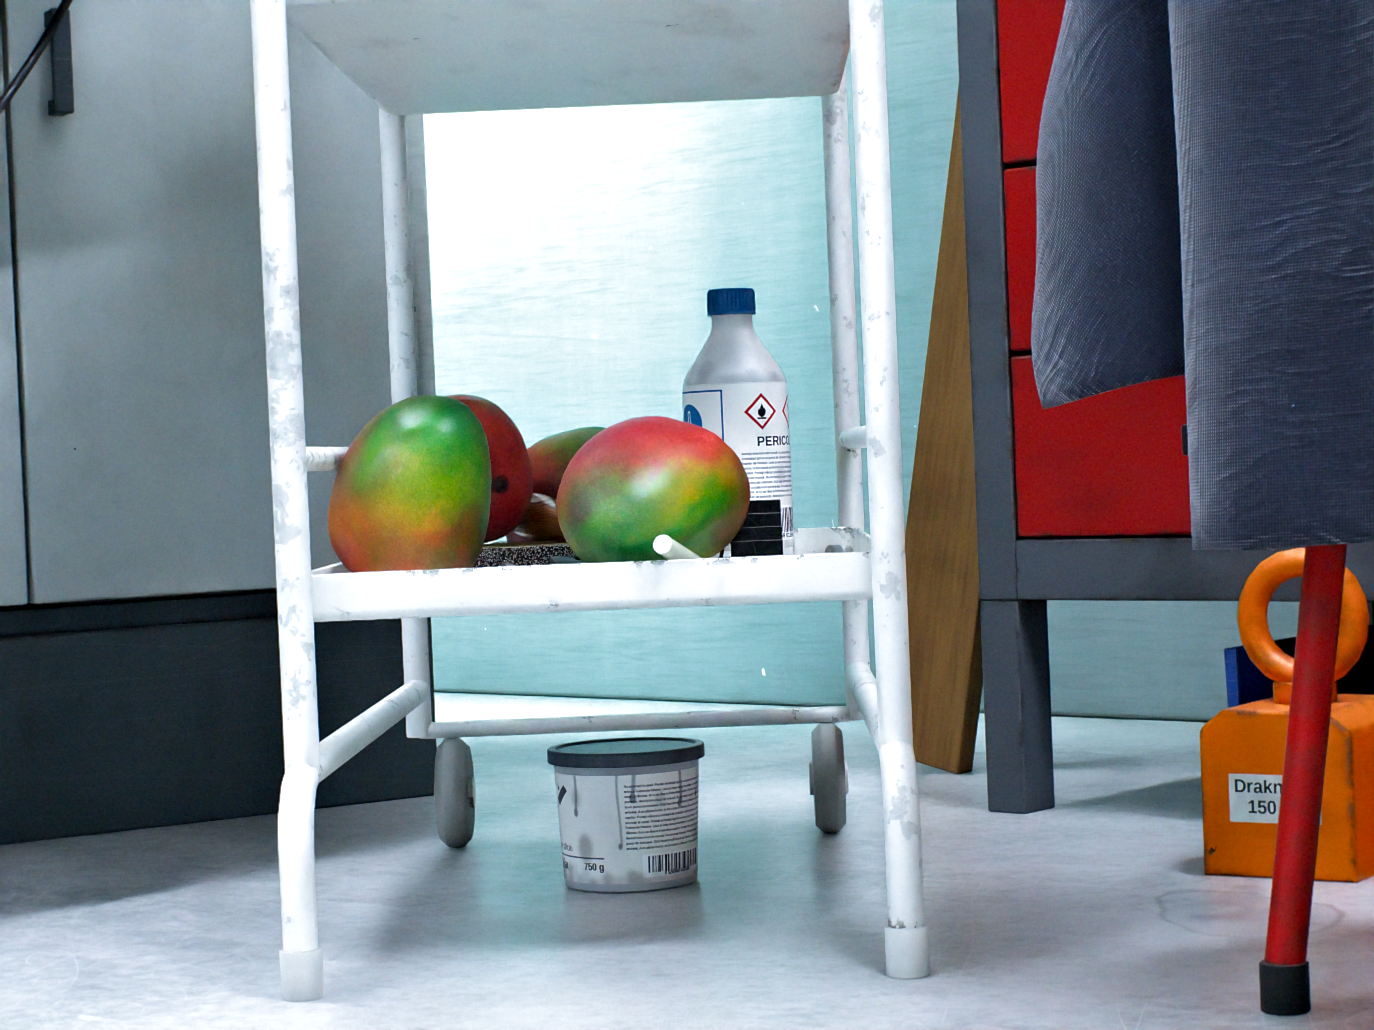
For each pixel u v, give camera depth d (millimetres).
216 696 2229
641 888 1770
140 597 2226
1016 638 2061
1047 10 2017
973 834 1969
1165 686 2690
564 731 2007
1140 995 1378
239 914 1750
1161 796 2134
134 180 2172
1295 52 1221
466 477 1607
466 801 1988
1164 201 1307
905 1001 1387
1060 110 1341
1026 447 2047
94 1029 1403
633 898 1748
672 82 1876
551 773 2466
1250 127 1233
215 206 2209
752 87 1919
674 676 3127
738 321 1899
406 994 1461
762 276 3013
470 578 1499
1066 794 2170
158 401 2182
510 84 1852
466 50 1692
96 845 2109
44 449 2131
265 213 1479
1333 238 1205
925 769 2377
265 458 2231
